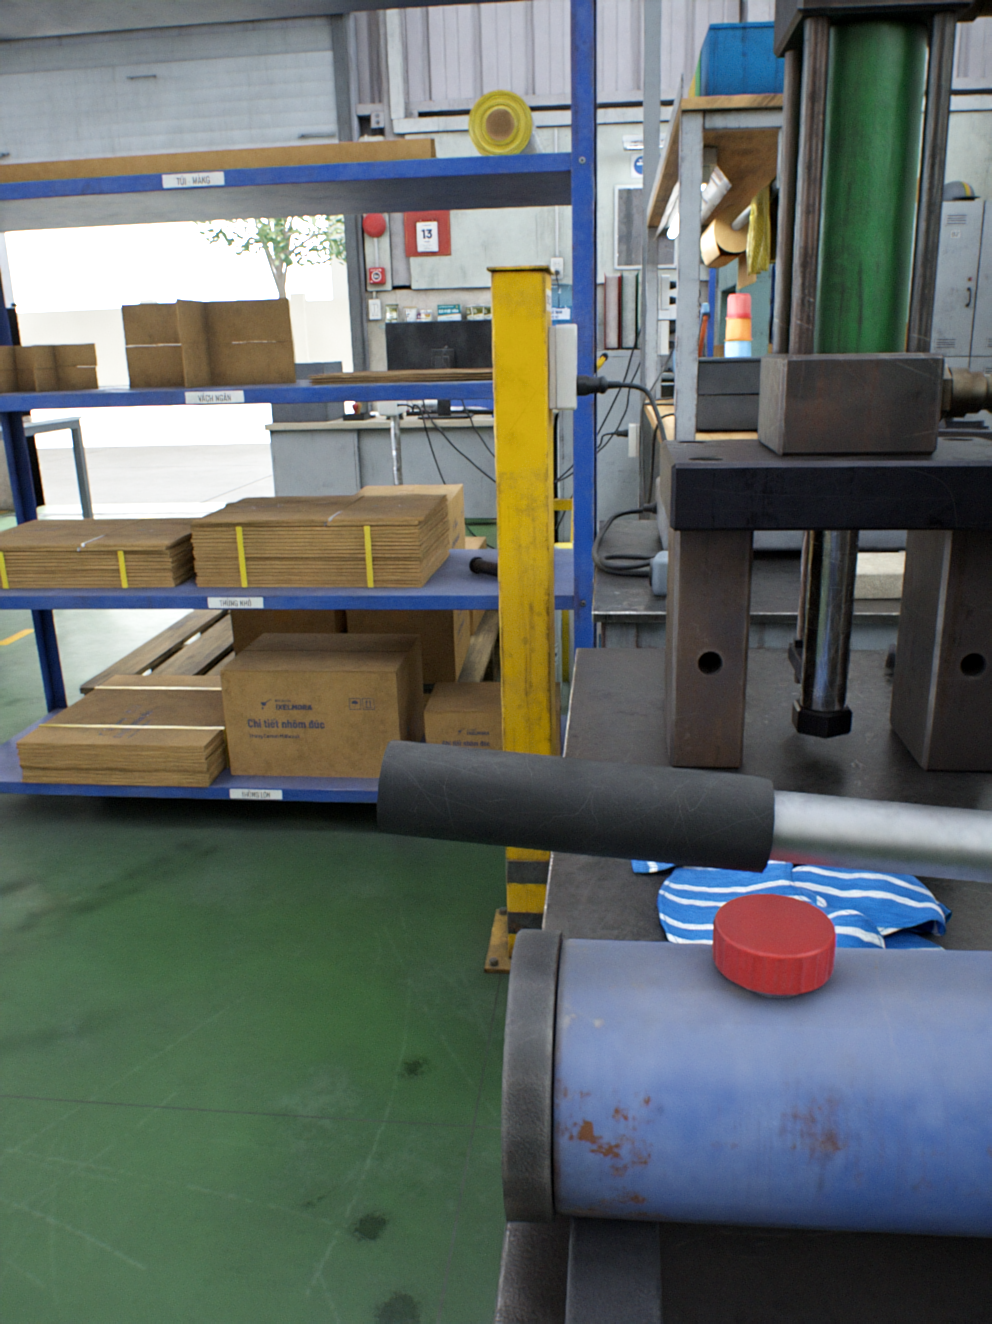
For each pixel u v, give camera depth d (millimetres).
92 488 8548
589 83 1781
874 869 311
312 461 4614
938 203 636
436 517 2311
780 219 720
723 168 2397
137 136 6528
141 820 2401
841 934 501
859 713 867
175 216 2274
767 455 695
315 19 6269
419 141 1919
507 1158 308
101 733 2346
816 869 580
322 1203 1303
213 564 2208
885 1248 354
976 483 646
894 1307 332
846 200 650
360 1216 1282
